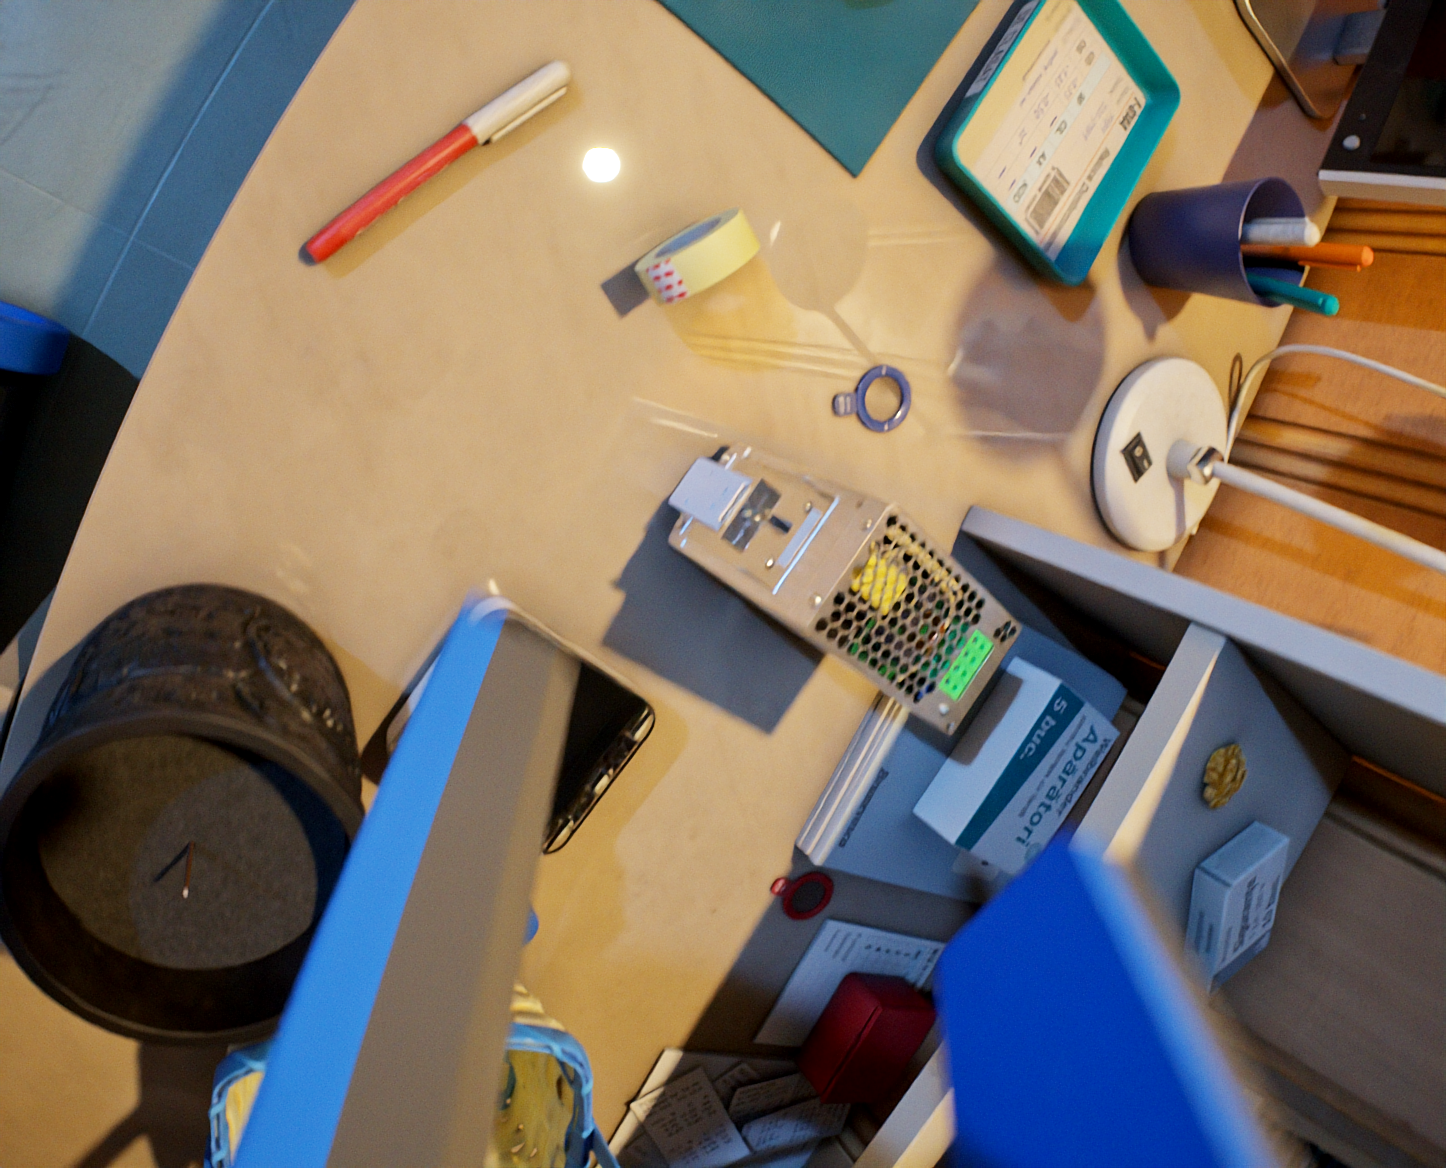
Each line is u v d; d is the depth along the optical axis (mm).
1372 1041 432
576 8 368
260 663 326
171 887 298
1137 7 503
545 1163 443
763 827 557
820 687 544
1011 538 518
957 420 532
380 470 396
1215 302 609
